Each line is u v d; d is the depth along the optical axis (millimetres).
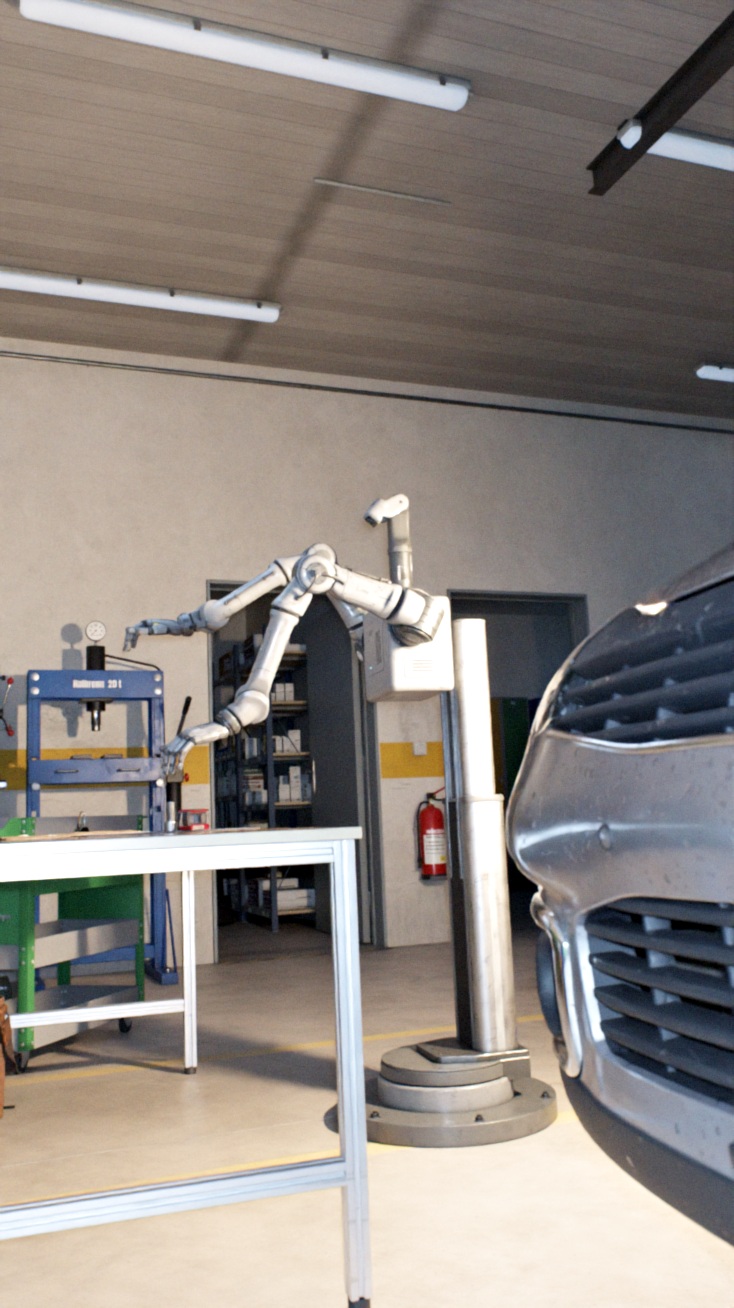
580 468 7061
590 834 1002
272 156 4358
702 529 7341
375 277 5373
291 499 6288
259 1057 3355
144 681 5401
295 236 4962
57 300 5461
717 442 7516
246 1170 1597
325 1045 3487
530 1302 1603
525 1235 1857
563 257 5260
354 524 6407
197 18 3585
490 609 10490
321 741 7038
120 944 3794
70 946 3509
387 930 6066
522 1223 1911
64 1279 1760
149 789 5445
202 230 4877
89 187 4512
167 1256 1836
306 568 2473
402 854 6171
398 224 4900
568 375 6697
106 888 4010
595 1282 1661
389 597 2539
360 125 4187
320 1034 3671
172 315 5677
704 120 4252
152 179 4476
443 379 6672
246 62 3692
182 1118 2696
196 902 5709
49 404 5868
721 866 815
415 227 4932
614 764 978
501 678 10674
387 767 6226
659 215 4923
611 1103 1034
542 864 1113
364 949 5975
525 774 1228
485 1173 2185
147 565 5915
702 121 4257
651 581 7116
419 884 6178
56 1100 2933
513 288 5549
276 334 5953
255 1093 2912
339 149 4332
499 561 6724
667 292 5668
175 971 5038
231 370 6286
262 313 5548
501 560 6730
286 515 6260
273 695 7484
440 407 6755
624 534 7101
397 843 6171
